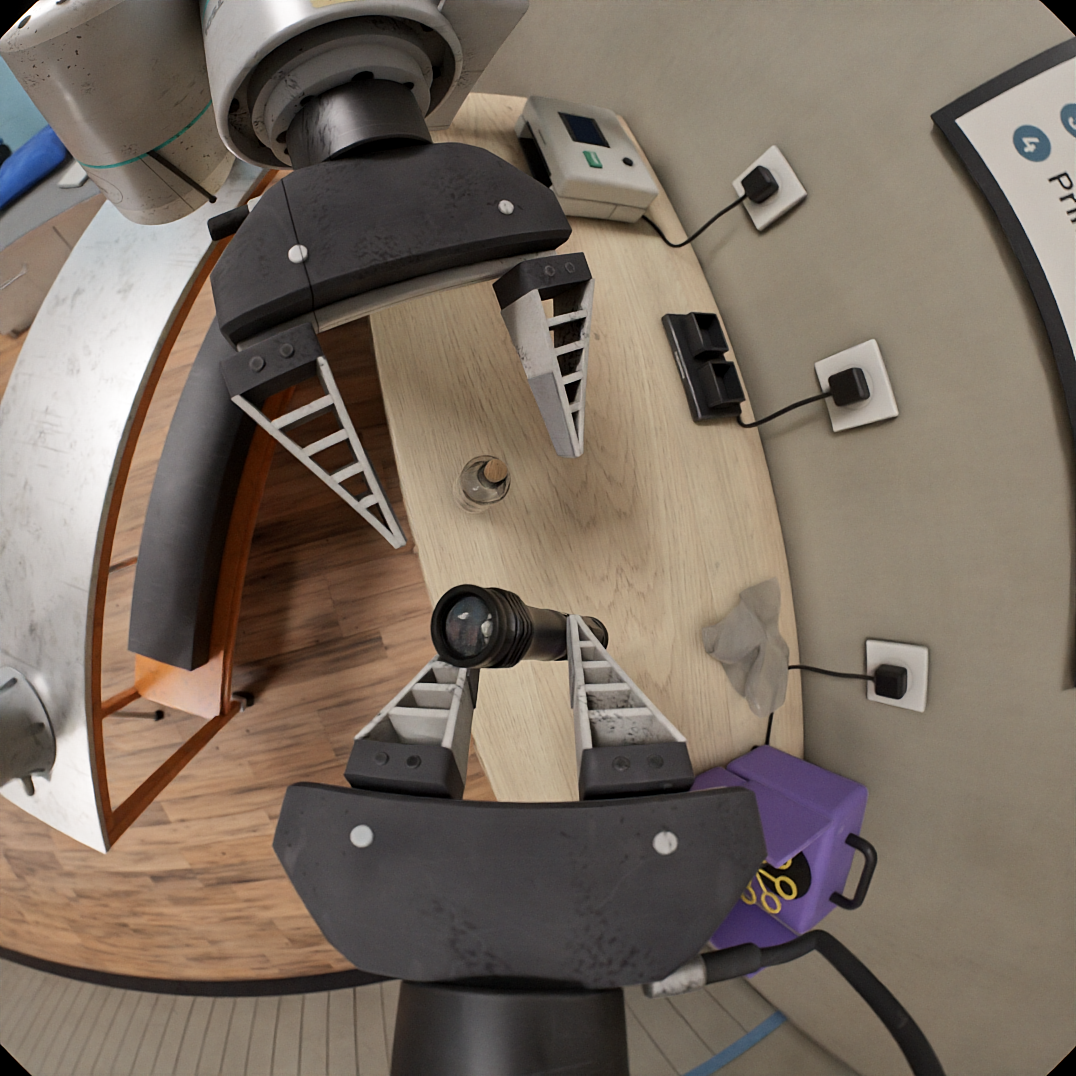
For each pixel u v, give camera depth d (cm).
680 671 44.3
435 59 9.2
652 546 43.5
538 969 5.4
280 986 82.1
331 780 105.1
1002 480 22.5
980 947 16.5
